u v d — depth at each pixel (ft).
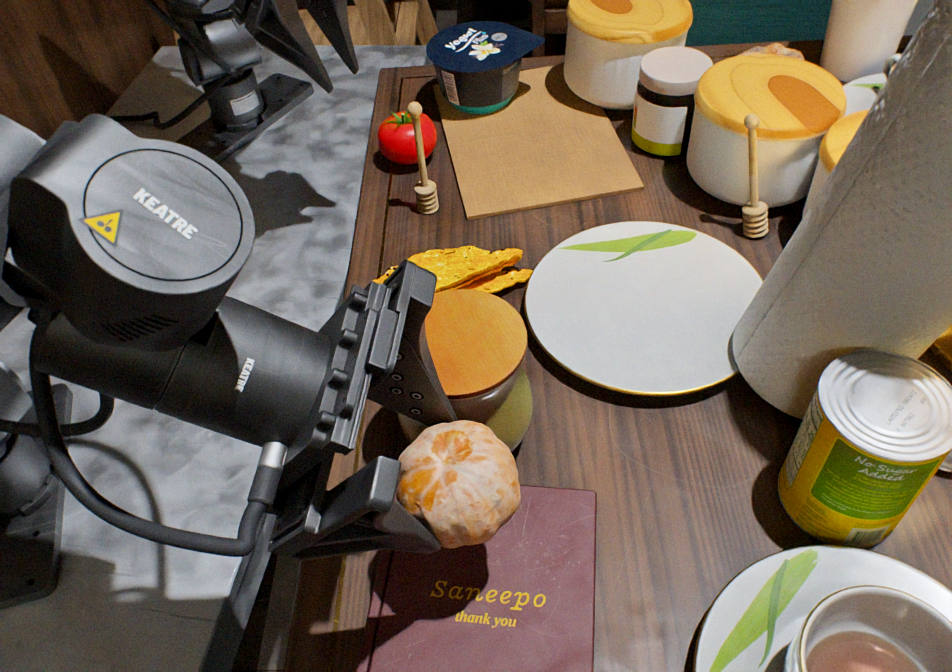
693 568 1.524
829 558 1.457
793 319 1.555
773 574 1.447
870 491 1.364
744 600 1.421
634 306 1.973
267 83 3.215
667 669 1.400
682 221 2.220
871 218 1.304
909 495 1.374
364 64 3.323
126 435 2.075
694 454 1.698
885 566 1.435
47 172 0.748
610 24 2.378
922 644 1.275
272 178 2.815
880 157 1.256
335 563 1.593
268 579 4.206
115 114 3.214
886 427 1.322
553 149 2.484
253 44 2.730
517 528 1.569
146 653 1.668
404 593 1.496
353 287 1.115
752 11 3.475
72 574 1.809
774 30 3.541
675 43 2.420
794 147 2.008
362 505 0.944
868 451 1.294
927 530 1.533
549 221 2.269
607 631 1.455
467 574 1.512
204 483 1.952
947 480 1.603
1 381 1.659
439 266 2.038
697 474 1.664
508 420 1.572
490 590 1.486
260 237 2.593
